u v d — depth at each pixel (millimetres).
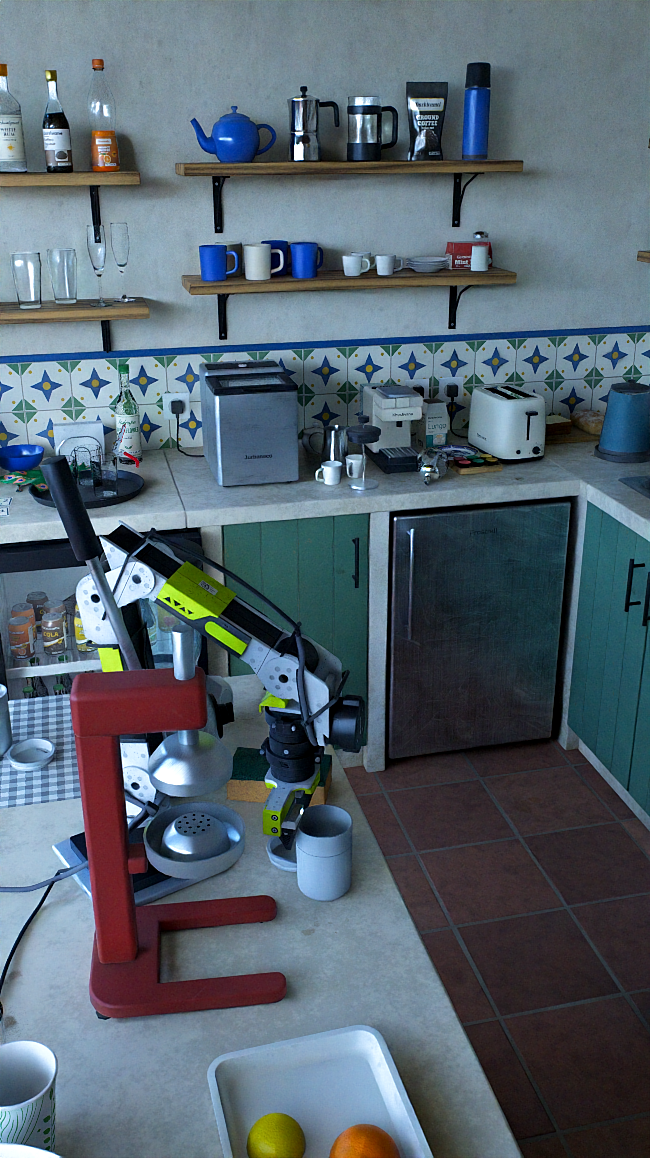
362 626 3118
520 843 2985
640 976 2505
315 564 3009
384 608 3118
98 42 2959
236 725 1789
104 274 3187
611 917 2696
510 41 3212
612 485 3023
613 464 3219
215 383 2971
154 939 1277
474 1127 1056
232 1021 1185
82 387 3282
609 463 3230
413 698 3251
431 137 3137
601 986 2478
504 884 2820
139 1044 1156
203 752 1143
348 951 1287
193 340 3320
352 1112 1068
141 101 3039
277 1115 1034
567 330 3579
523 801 3174
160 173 3120
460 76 3216
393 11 3106
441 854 2940
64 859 1440
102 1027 1179
